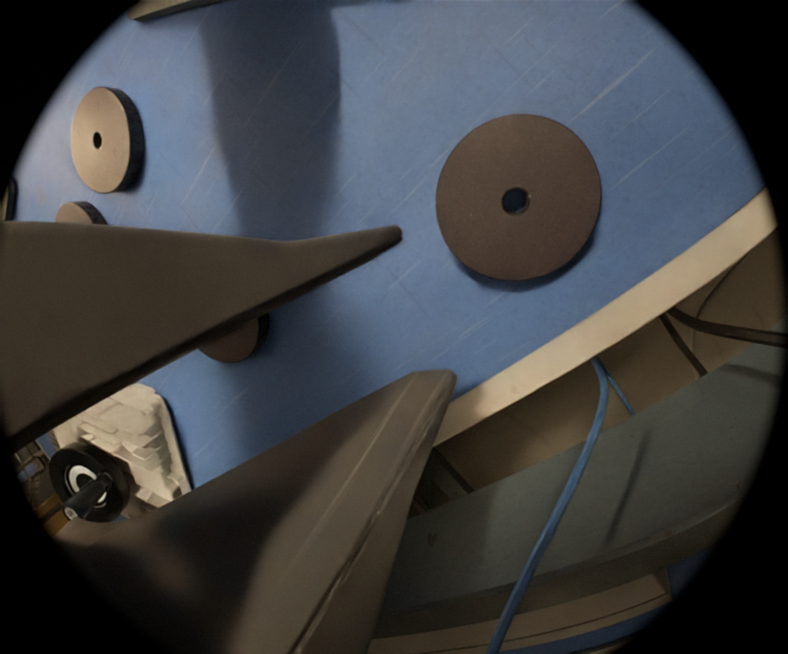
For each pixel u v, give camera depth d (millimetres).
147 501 352
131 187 251
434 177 187
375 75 177
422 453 62
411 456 59
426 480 1464
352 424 73
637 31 134
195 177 231
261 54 189
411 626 227
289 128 200
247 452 316
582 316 189
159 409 322
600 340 192
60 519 1075
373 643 260
